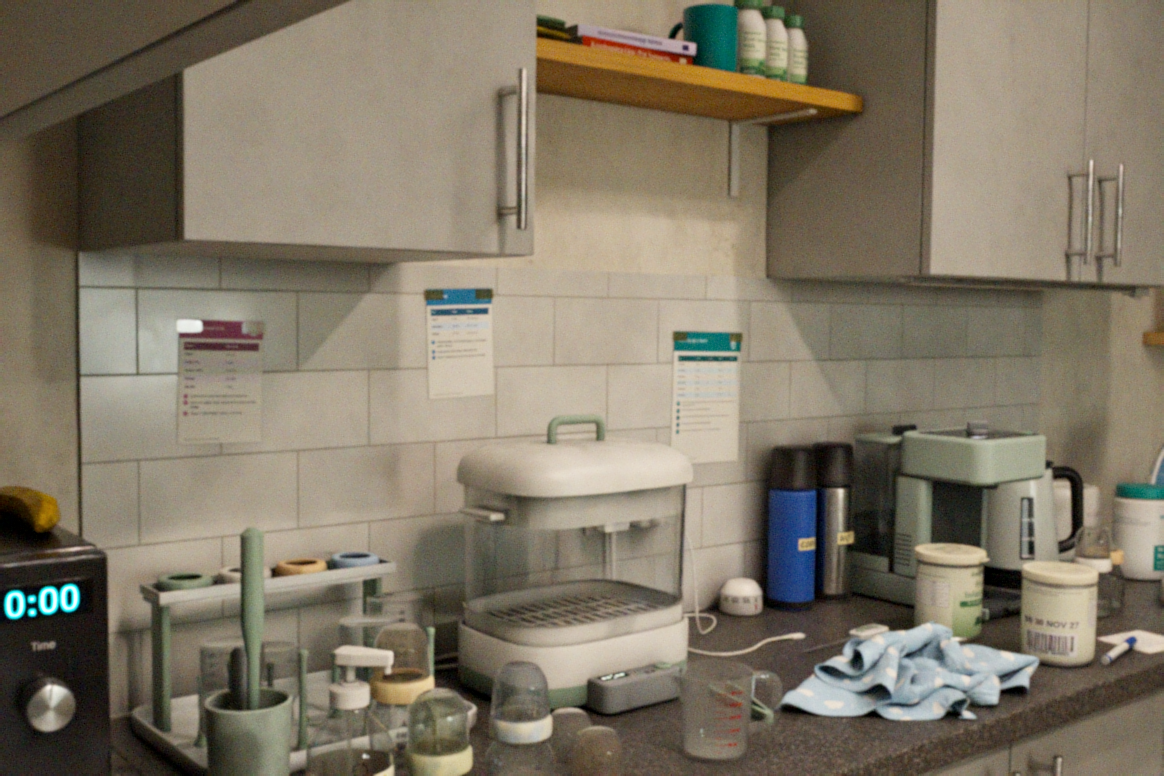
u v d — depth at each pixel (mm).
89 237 1360
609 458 1515
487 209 1338
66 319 1394
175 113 1145
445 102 1299
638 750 1361
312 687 1555
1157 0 2176
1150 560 2261
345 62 1226
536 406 1791
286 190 1196
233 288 1502
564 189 1812
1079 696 1596
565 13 1795
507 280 1747
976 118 1867
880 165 1883
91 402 1406
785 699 1496
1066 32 2004
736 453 2044
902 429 2145
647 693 1506
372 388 1626
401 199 1273
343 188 1232
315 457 1581
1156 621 1964
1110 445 2793
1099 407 2755
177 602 1373
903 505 2046
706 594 2022
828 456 2059
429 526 1691
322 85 1212
